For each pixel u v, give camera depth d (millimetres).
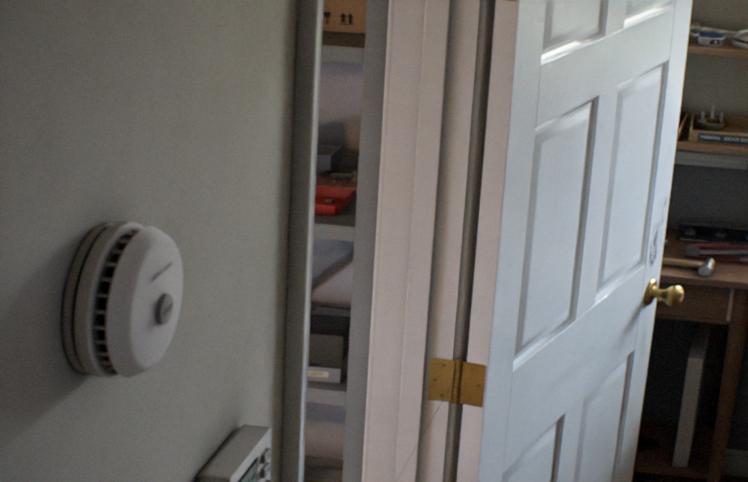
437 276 2817
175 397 1480
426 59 2670
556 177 2945
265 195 1658
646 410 4690
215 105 1470
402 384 2892
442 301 2831
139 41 1274
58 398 1222
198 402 1546
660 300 4128
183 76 1380
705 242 4327
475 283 2805
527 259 2916
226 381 1622
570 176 3010
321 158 3176
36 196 1135
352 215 2956
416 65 2689
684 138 4189
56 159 1158
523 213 2832
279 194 1705
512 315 2897
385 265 2828
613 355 3498
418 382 2884
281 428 1845
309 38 1679
